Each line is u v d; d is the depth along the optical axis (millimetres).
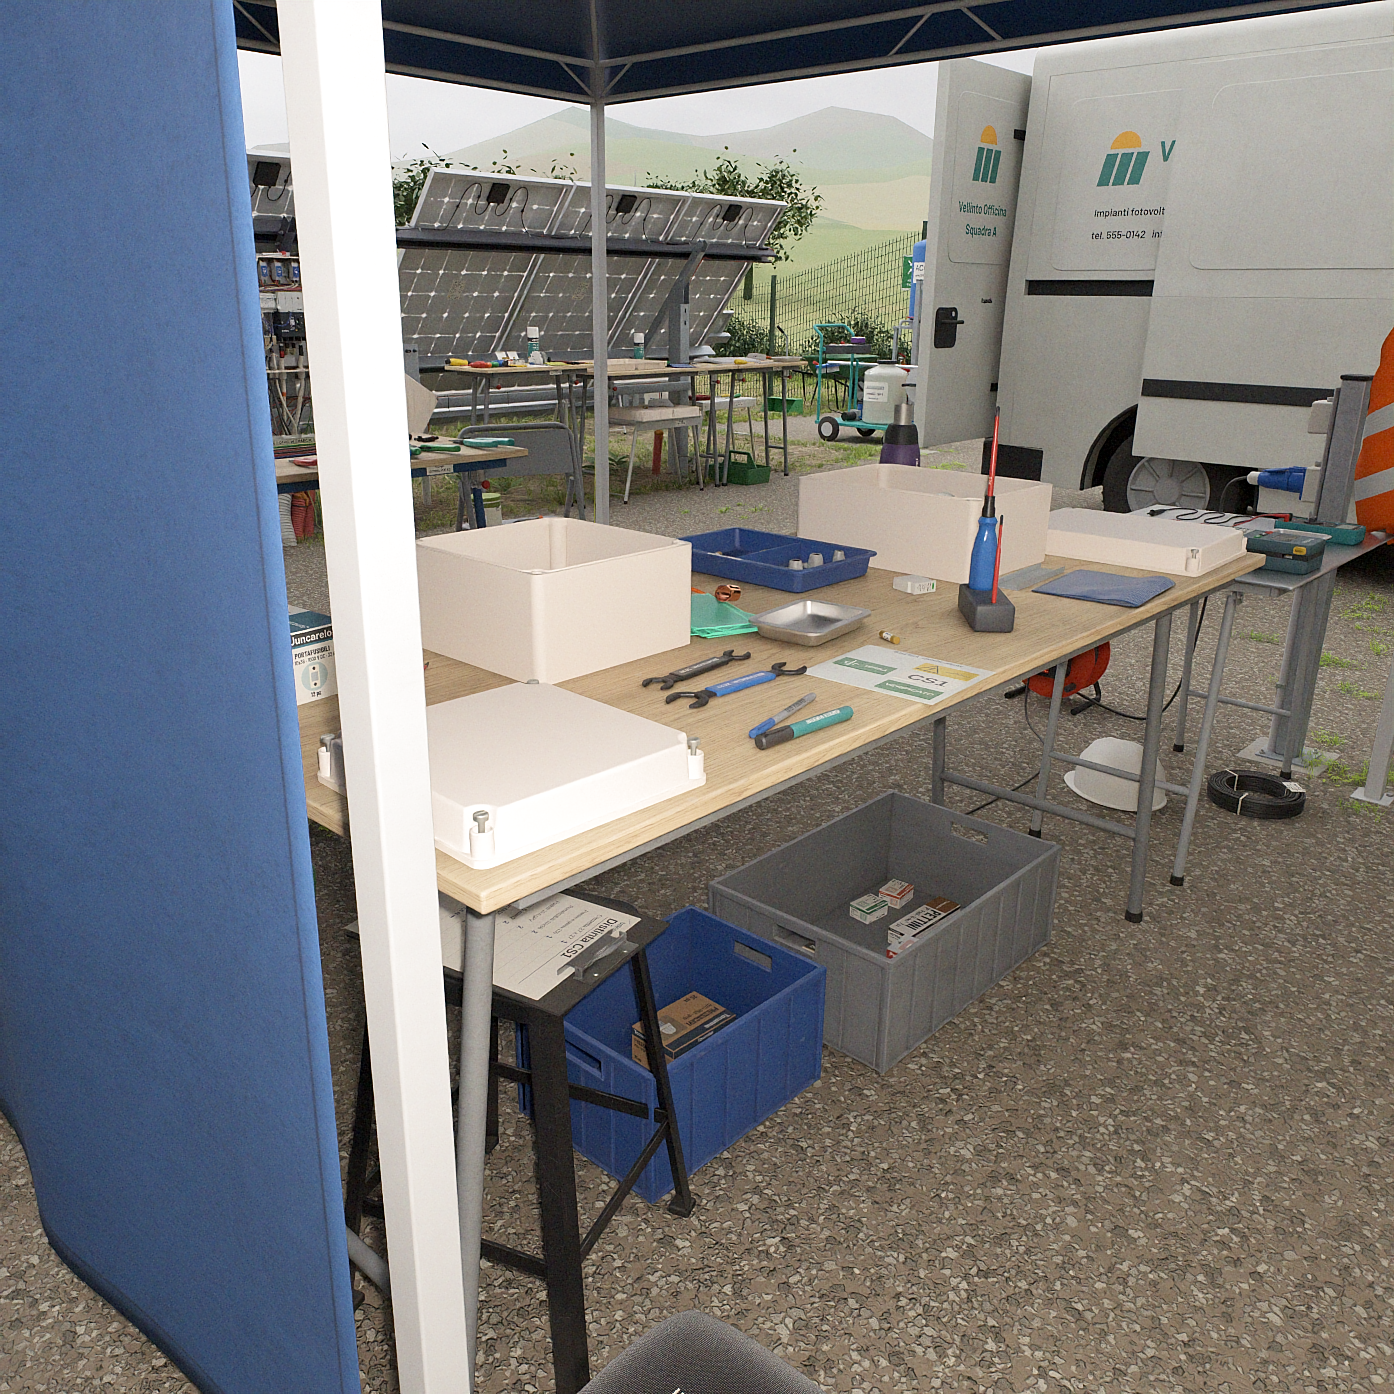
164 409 902
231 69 696
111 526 1031
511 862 972
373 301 657
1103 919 2498
